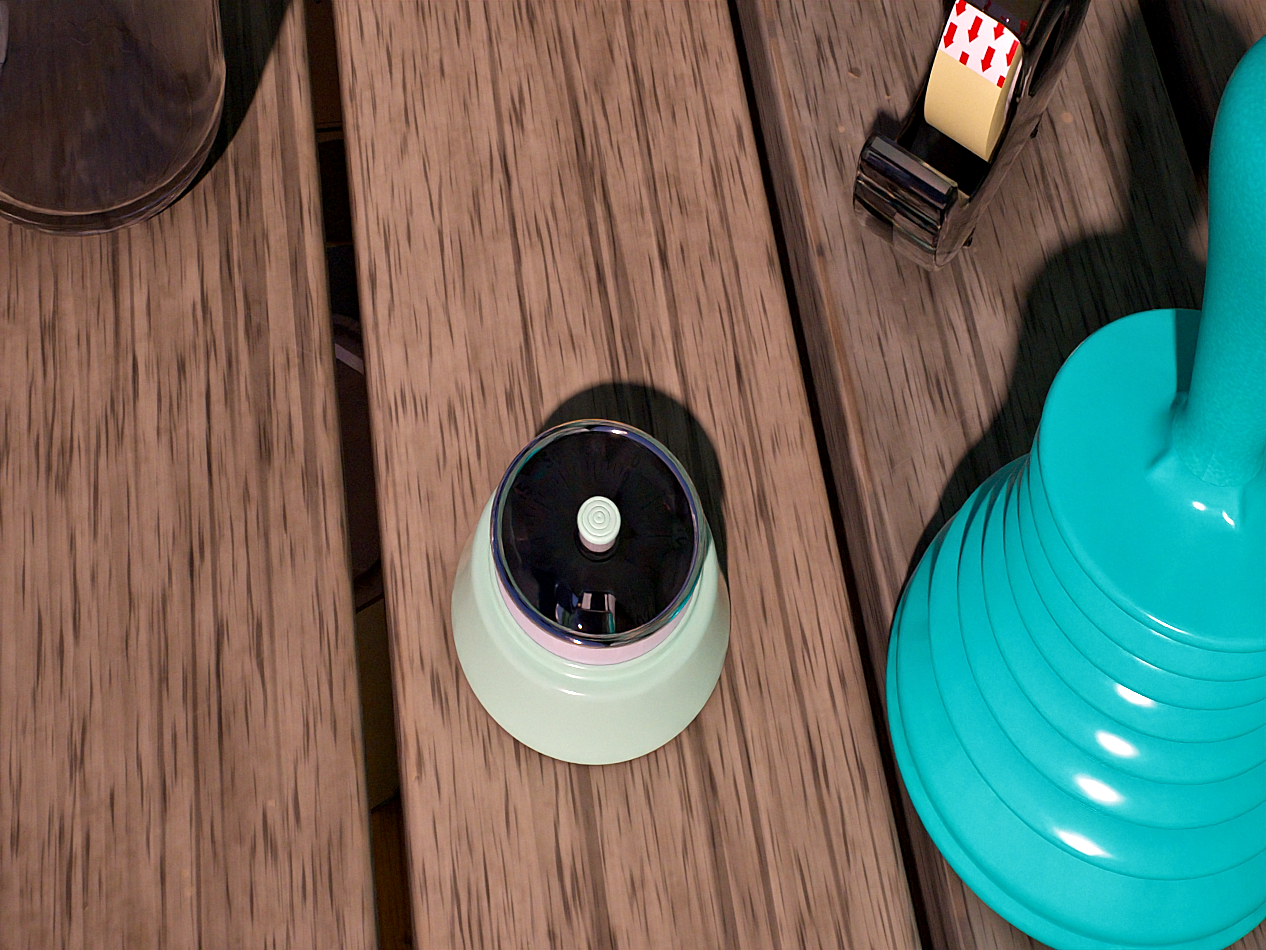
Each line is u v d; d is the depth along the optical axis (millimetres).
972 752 463
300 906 467
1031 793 457
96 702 486
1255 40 617
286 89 578
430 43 591
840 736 498
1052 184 585
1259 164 367
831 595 516
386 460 524
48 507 509
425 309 547
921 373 550
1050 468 428
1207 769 443
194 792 477
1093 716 443
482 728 491
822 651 508
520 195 568
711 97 590
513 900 471
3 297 537
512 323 547
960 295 564
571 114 583
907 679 486
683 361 546
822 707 501
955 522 491
